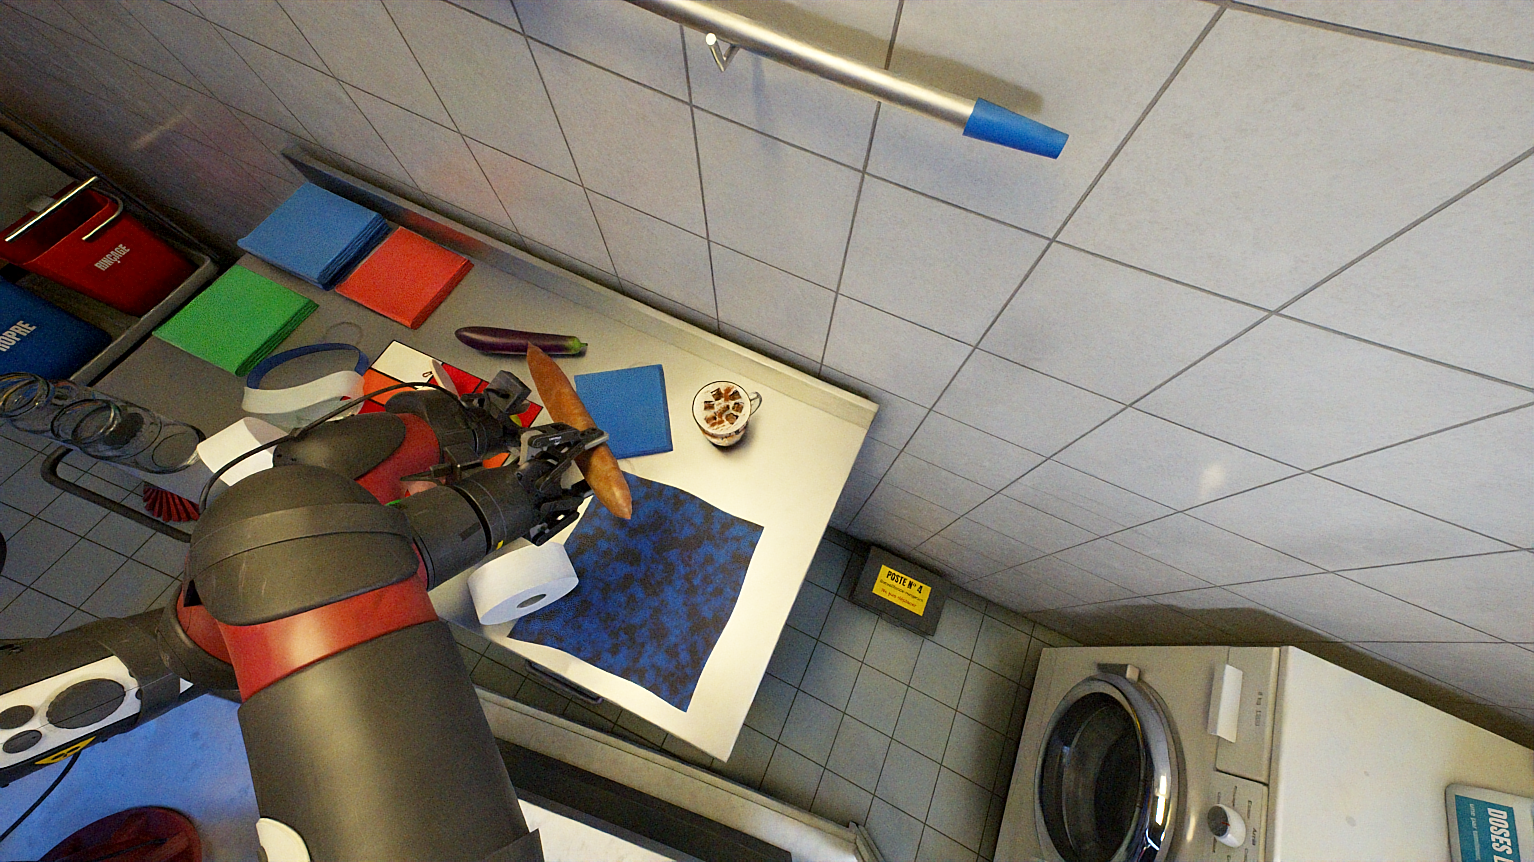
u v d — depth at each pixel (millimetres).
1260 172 439
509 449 803
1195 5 376
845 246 684
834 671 1710
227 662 377
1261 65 388
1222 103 412
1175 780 1054
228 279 1063
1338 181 427
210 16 878
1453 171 401
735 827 1437
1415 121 386
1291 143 417
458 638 1713
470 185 956
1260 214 464
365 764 275
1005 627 1774
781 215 686
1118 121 446
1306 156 421
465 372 1034
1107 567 1178
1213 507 835
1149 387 675
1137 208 497
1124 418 743
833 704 1678
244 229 1778
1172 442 745
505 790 311
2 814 882
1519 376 503
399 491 637
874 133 539
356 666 291
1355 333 520
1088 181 494
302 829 265
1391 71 370
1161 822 1031
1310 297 507
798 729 1651
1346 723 926
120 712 467
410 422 663
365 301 1060
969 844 1571
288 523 315
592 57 612
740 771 1610
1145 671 1261
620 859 867
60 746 450
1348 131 401
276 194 1397
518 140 792
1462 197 411
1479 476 605
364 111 907
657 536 938
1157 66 408
